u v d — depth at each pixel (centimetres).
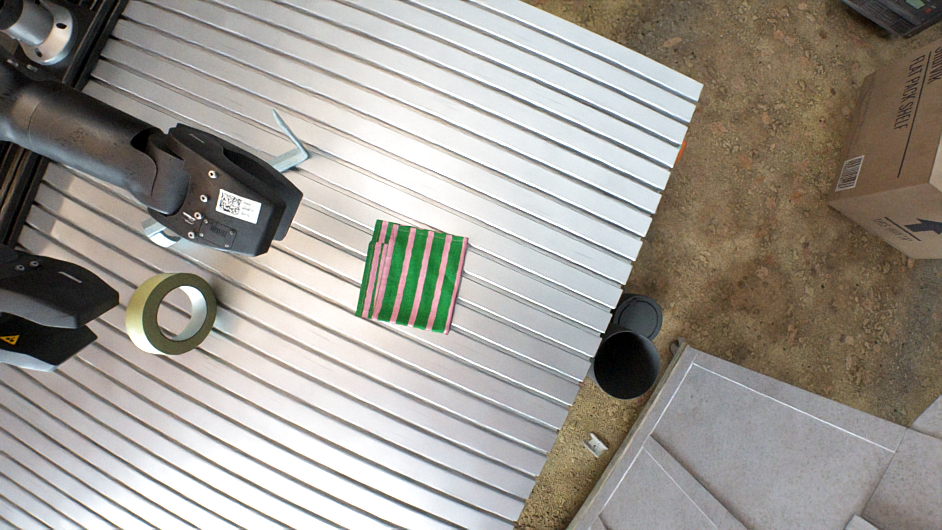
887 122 107.6
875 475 46.3
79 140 22.0
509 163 47.1
